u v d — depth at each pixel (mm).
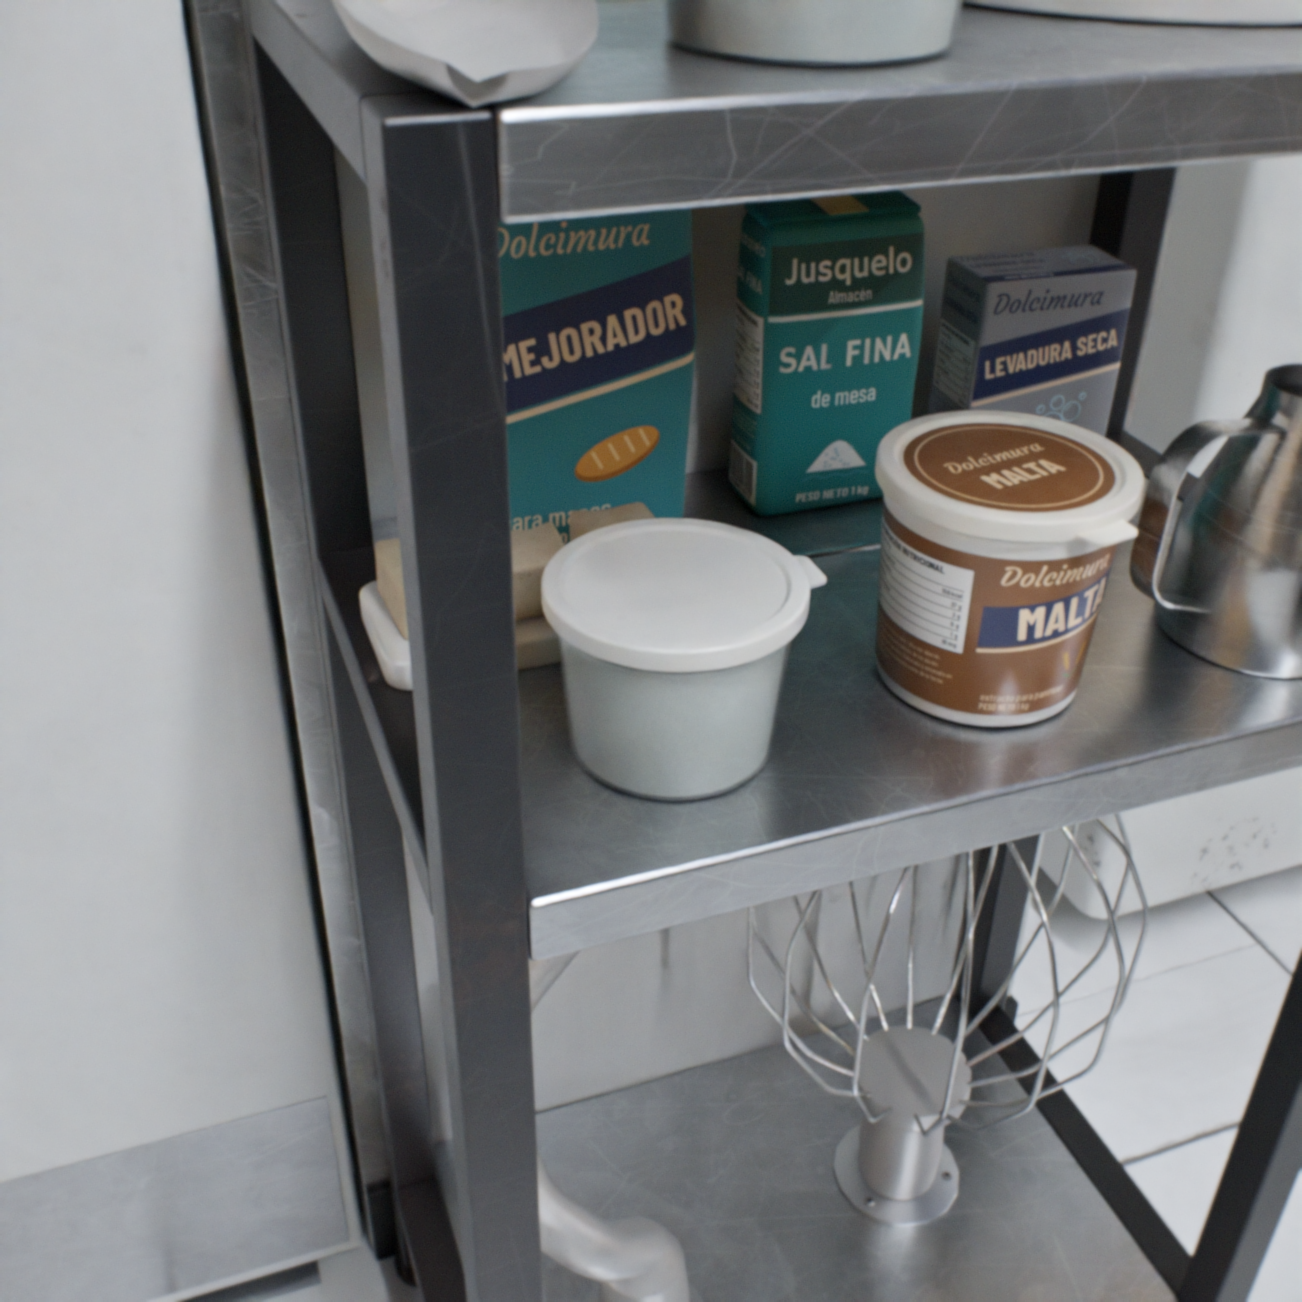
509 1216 599
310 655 801
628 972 1028
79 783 789
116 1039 889
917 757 592
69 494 705
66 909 827
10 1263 951
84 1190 941
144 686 773
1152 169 794
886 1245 969
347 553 733
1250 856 1357
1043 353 779
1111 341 789
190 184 653
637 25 486
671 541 589
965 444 610
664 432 720
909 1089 948
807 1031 1137
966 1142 1042
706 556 578
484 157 373
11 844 793
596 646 524
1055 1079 1093
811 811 561
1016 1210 994
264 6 543
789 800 567
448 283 387
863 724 611
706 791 565
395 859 852
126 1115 923
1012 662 589
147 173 644
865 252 713
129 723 781
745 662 524
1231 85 443
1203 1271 906
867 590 709
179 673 776
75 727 771
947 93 410
